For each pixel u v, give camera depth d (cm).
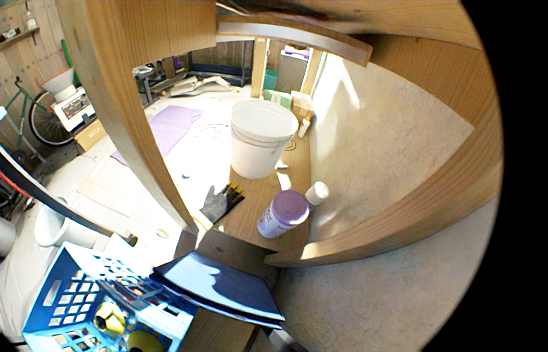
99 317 18.2
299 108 81.5
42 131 91.5
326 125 60.8
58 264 14.3
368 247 11.4
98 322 16.8
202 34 24.8
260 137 42.9
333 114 54.3
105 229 38.4
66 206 24.4
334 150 47.1
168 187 28.4
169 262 32.7
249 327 22.7
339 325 9.5
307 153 75.3
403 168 13.8
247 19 26.5
